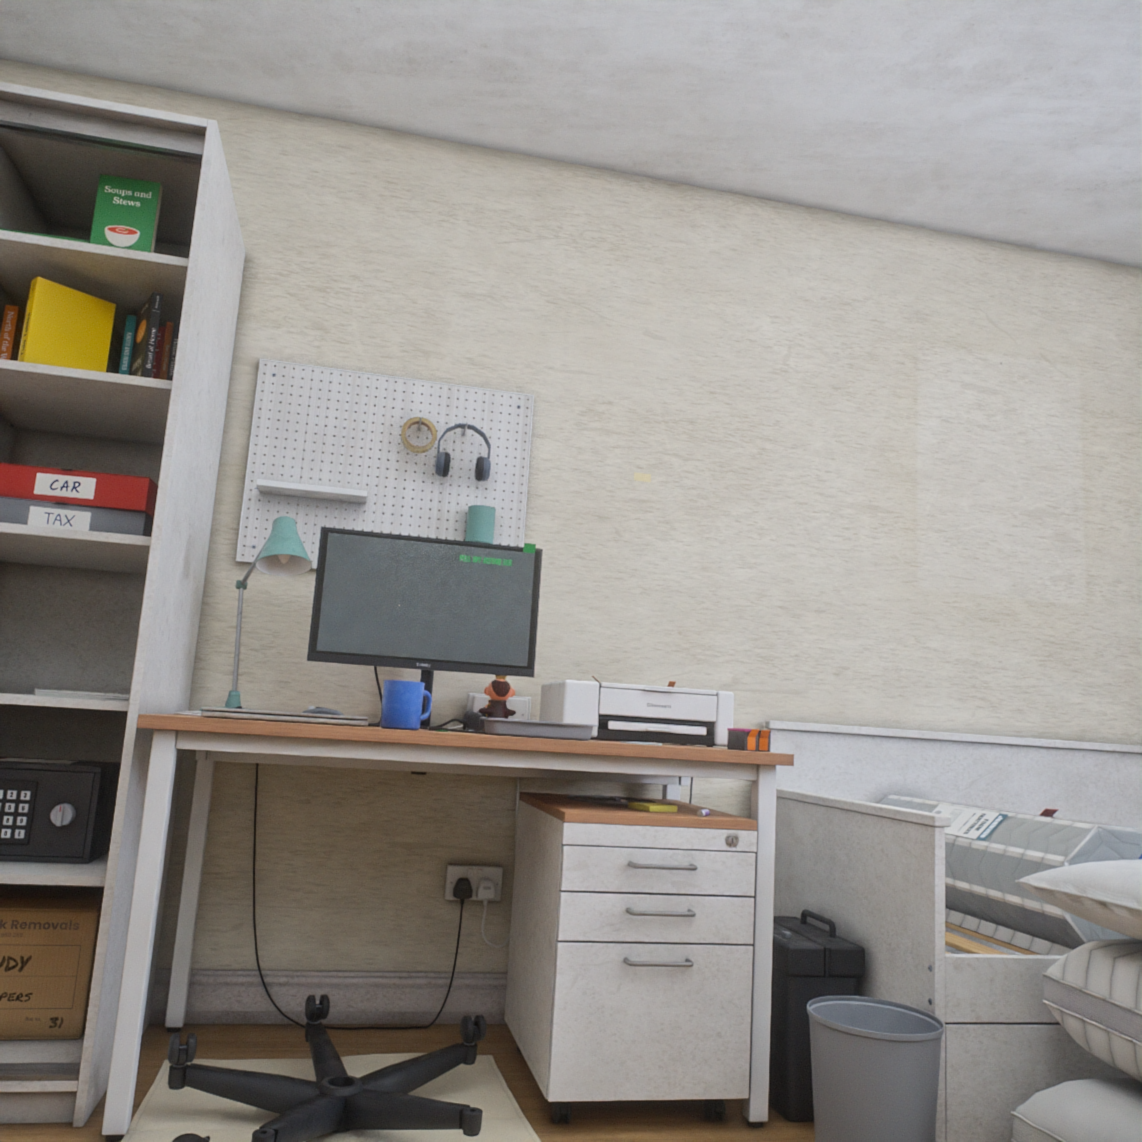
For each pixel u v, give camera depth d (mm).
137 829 1959
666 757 1963
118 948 1889
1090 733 3003
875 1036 1660
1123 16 2205
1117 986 1635
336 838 2487
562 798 2275
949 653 2941
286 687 2516
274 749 1844
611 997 1879
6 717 2338
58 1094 1753
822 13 2254
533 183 2878
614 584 2747
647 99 2599
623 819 1936
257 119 2727
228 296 2436
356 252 2731
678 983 1911
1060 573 3066
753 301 2977
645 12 2286
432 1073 1934
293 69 2569
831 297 3038
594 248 2889
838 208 3067
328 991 2413
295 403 2611
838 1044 1696
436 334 2745
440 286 2769
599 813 1929
